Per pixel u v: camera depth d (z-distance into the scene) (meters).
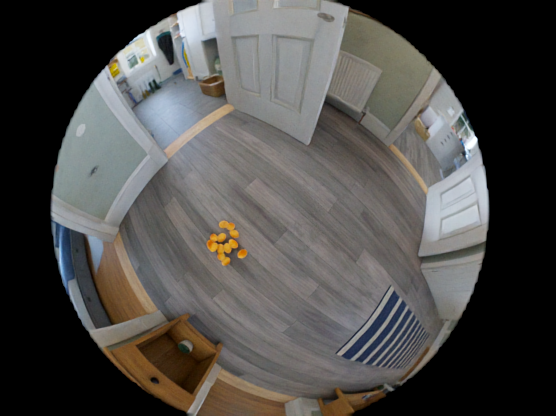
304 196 0.868
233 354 0.553
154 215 0.816
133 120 0.448
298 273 0.737
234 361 0.529
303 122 0.810
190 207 0.838
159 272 0.701
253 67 0.588
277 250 0.774
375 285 0.693
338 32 0.145
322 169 0.930
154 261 0.721
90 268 0.555
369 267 0.734
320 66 0.386
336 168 0.937
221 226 0.772
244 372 0.491
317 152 0.974
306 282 0.721
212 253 0.760
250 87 0.781
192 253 0.755
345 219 0.829
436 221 0.623
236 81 0.775
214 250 0.716
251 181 0.892
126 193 0.731
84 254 0.526
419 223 0.821
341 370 0.457
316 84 0.503
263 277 0.729
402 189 0.917
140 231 0.776
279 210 0.840
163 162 0.922
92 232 0.433
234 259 0.755
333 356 0.531
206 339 0.527
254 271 0.738
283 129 0.996
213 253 0.761
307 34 0.228
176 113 1.183
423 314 0.500
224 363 0.514
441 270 0.408
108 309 0.454
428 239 0.661
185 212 0.828
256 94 0.824
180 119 1.131
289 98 0.703
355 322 0.619
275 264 0.751
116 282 0.609
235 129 1.037
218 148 0.975
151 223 0.798
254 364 0.527
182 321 0.522
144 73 1.113
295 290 0.707
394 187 0.917
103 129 0.266
